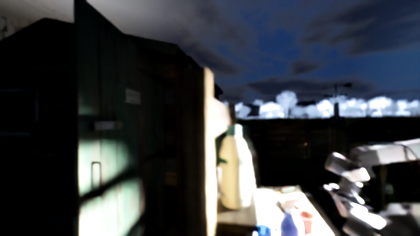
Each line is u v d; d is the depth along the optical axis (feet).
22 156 6.395
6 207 6.509
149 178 4.618
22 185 6.371
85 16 2.454
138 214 3.947
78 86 2.307
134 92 3.844
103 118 2.798
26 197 6.331
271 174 12.095
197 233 1.095
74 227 5.926
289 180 11.015
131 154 3.682
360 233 1.401
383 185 6.428
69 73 6.006
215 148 5.622
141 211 4.102
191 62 5.407
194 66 5.796
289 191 3.981
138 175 3.985
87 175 2.432
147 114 4.571
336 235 5.938
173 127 5.258
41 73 6.215
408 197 8.133
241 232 1.224
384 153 1.882
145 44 4.976
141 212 4.101
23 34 5.832
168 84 5.298
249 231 1.211
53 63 6.131
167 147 5.310
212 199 1.178
